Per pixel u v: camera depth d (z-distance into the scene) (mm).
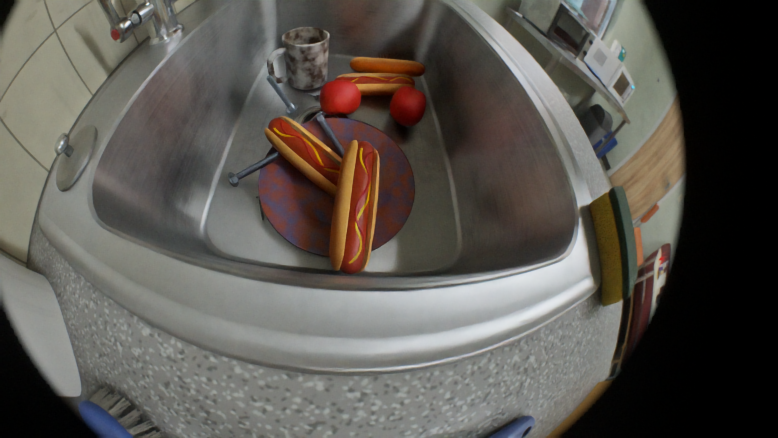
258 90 386
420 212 271
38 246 54
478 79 239
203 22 210
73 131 115
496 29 264
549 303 60
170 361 52
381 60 371
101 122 120
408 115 308
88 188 89
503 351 55
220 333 61
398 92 312
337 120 323
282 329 66
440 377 54
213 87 263
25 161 55
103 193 104
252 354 58
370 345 62
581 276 63
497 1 830
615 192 59
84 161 94
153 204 167
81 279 59
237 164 301
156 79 158
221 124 296
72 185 86
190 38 194
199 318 63
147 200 159
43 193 80
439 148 327
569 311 55
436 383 52
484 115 230
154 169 171
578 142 130
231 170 296
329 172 259
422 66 351
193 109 227
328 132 303
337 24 391
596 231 74
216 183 284
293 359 58
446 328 65
